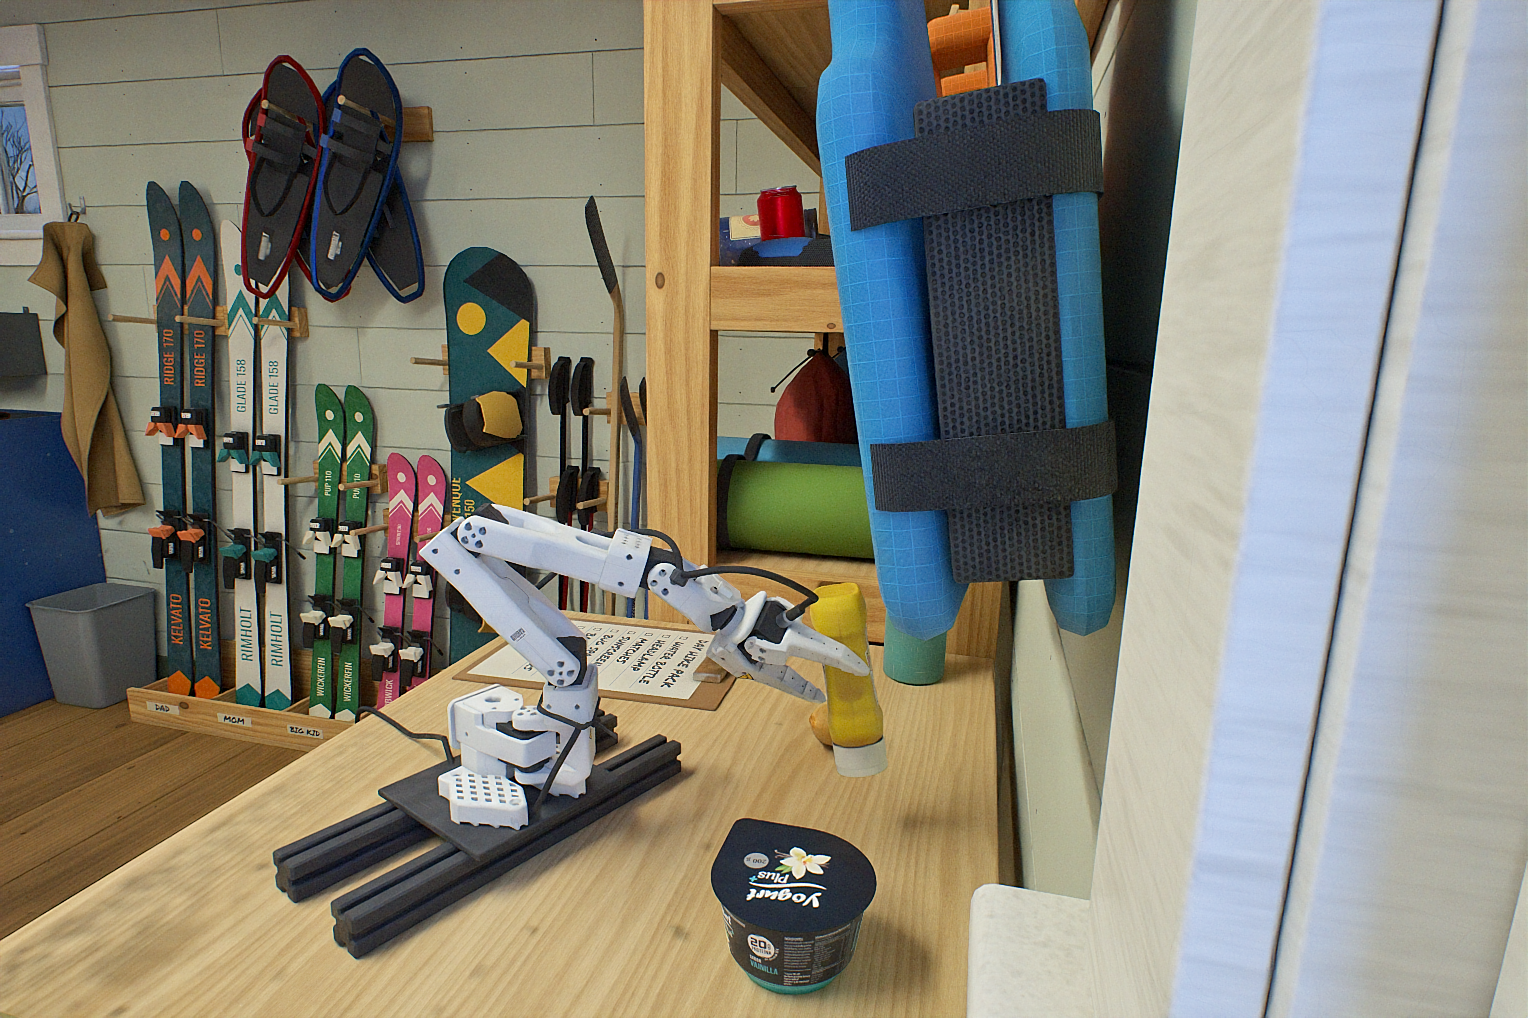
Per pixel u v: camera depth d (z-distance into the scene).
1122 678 0.232
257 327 2.624
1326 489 0.137
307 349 2.640
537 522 0.621
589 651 1.043
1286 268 0.133
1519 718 0.132
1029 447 0.285
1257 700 0.147
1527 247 0.119
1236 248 0.154
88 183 2.724
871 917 0.584
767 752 0.810
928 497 0.298
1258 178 0.145
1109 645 0.363
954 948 0.556
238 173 2.575
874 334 0.298
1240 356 0.147
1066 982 0.250
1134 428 0.343
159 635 3.048
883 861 0.646
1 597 2.725
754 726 0.863
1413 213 0.127
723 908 0.519
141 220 2.701
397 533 2.618
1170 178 0.310
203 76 2.540
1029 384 0.286
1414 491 0.129
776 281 1.042
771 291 1.046
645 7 1.015
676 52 1.017
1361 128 0.126
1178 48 0.314
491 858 0.608
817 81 1.504
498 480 2.464
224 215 2.618
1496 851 0.136
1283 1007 0.152
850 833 0.682
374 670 2.567
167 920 0.565
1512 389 0.123
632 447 2.426
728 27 1.207
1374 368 0.133
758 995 0.513
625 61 2.209
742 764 0.787
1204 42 0.192
